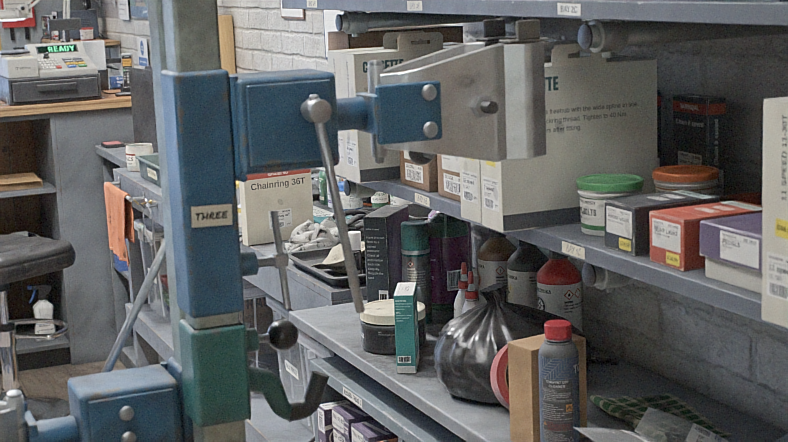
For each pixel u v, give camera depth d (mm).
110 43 6964
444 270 2436
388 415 2110
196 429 1231
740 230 1303
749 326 1837
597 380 2027
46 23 7463
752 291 1300
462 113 1255
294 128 1179
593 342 2226
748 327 1839
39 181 5462
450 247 2428
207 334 1190
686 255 1391
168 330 4114
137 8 6487
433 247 2436
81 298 5548
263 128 1168
